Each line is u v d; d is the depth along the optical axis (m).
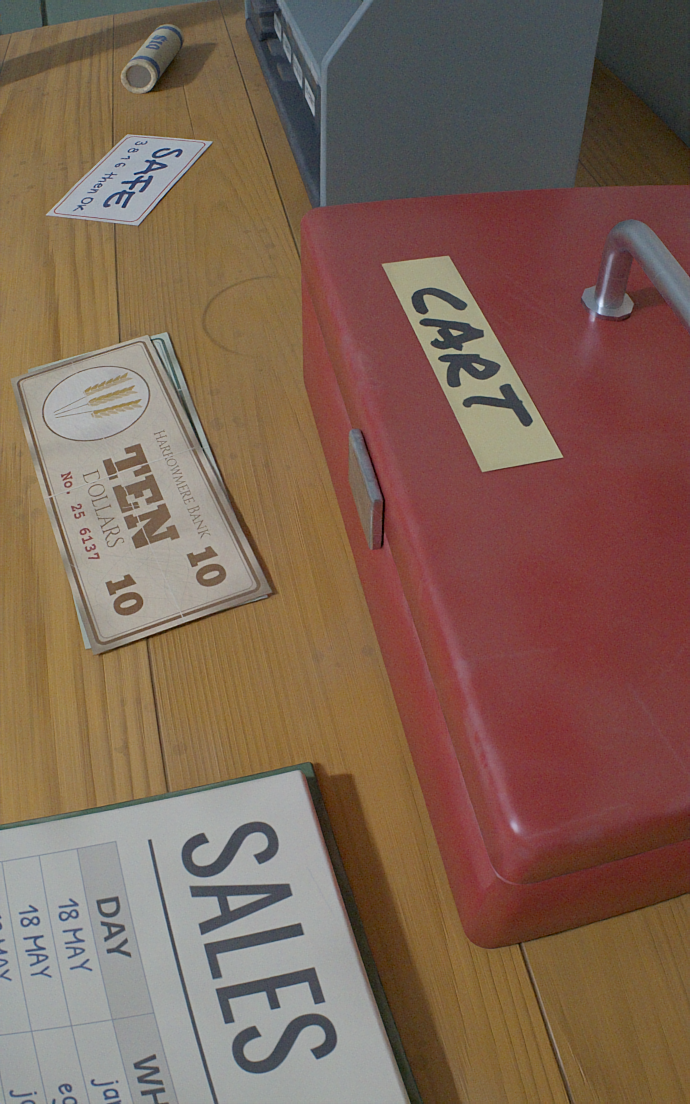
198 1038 0.230
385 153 0.447
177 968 0.243
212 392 0.405
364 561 0.325
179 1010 0.235
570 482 0.262
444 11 0.393
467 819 0.235
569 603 0.237
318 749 0.303
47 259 0.469
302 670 0.321
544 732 0.214
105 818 0.270
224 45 0.659
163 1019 0.233
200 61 0.638
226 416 0.396
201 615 0.331
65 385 0.403
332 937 0.251
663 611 0.236
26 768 0.292
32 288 0.452
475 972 0.258
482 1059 0.240
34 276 0.459
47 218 0.495
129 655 0.321
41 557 0.346
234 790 0.279
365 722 0.310
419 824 0.288
